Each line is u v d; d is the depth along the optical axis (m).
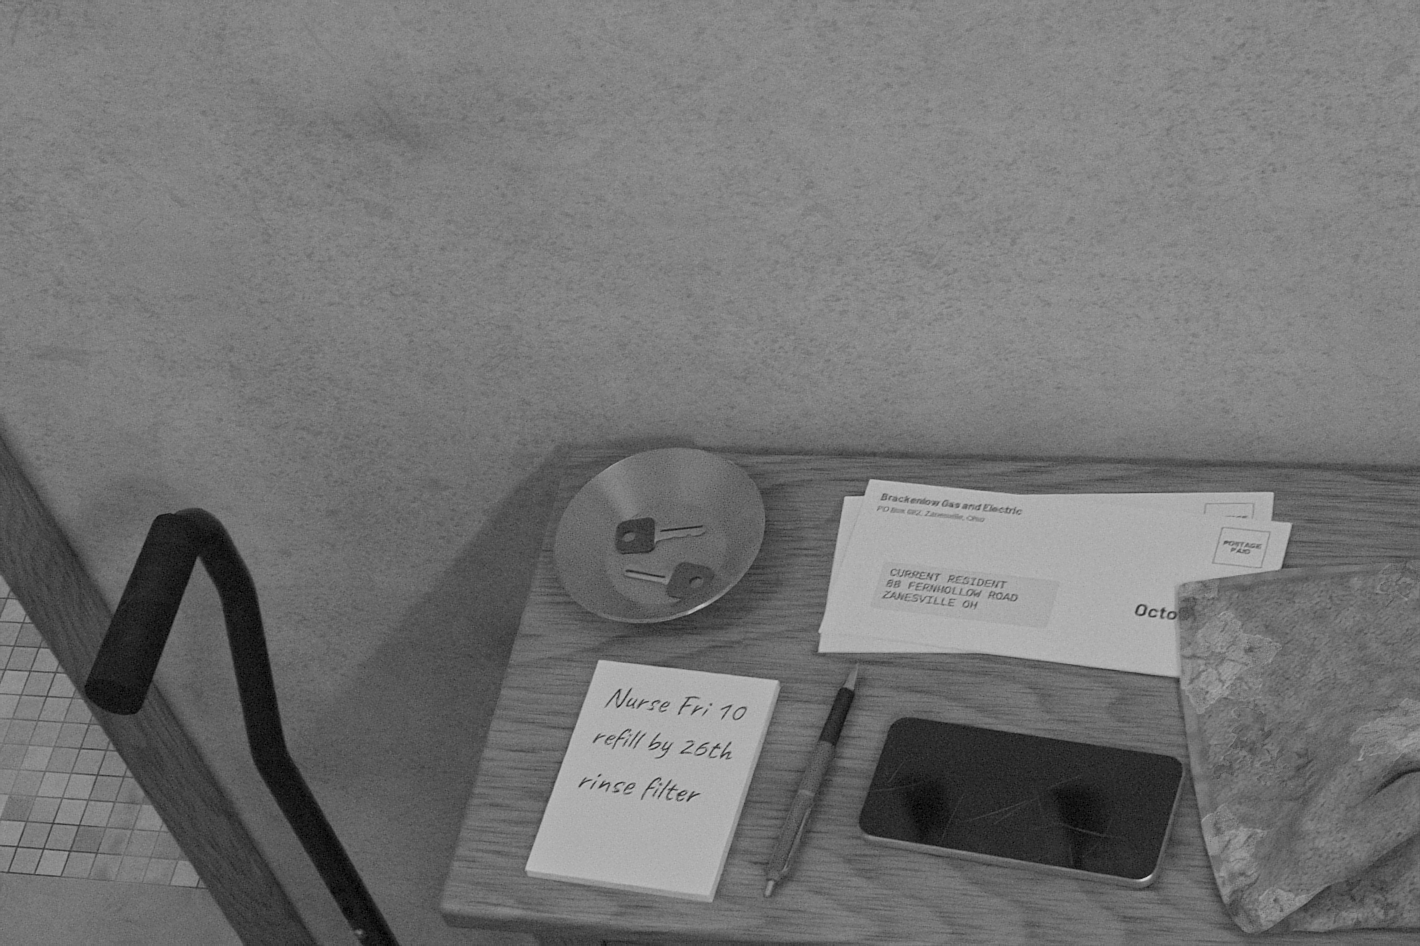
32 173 1.696
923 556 1.648
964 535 1.649
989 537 1.644
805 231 1.589
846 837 1.570
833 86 1.497
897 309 1.623
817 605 1.653
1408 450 1.622
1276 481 1.622
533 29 1.512
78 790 2.705
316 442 1.846
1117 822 1.525
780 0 1.458
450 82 1.558
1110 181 1.507
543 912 1.592
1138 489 1.641
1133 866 1.509
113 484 1.935
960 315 1.615
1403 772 1.467
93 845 2.668
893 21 1.452
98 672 1.686
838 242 1.590
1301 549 1.595
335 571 1.959
